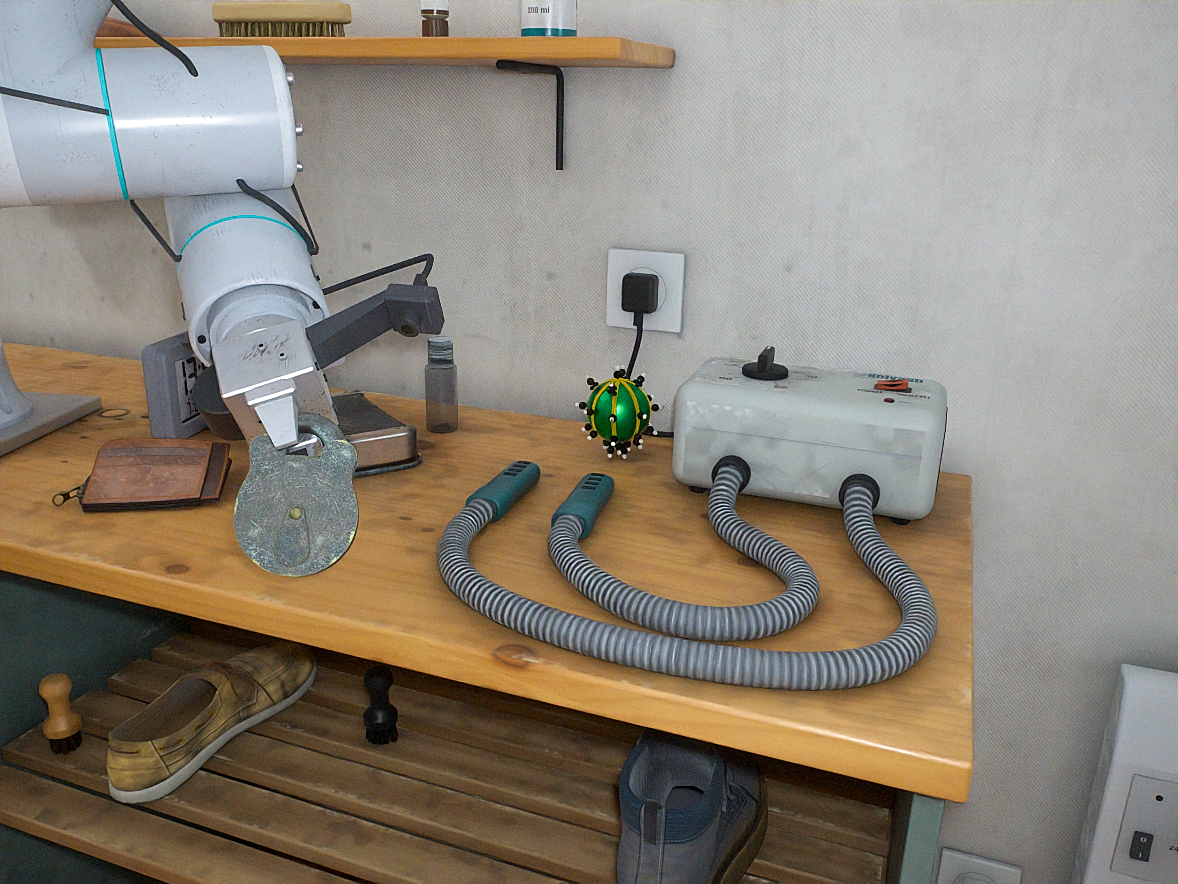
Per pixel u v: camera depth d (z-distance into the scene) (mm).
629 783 749
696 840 731
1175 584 937
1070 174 865
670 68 960
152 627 1210
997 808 1072
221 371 631
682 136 975
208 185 682
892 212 927
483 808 952
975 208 900
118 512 822
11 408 993
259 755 1021
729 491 817
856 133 917
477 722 1083
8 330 1395
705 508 859
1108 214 863
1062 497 950
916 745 544
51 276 1334
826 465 828
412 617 666
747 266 991
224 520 811
